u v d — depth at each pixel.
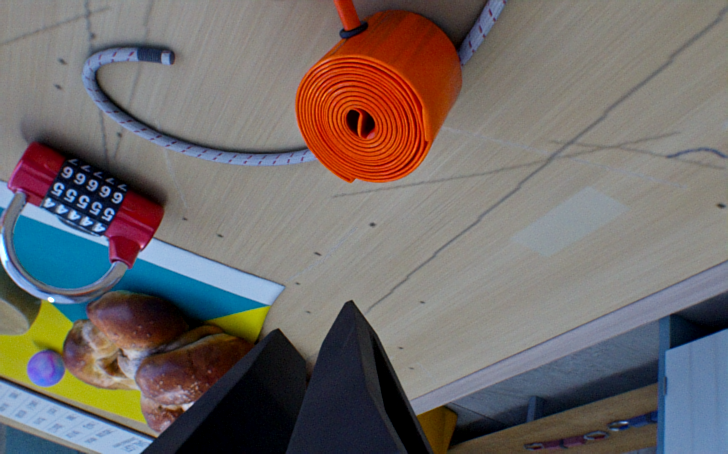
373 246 0.409
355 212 0.383
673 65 0.257
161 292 0.529
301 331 0.536
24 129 0.386
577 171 0.316
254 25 0.285
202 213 0.420
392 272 0.429
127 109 0.351
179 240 0.455
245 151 0.358
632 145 0.295
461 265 0.405
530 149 0.311
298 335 0.543
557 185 0.327
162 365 0.510
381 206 0.373
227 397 0.113
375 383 0.100
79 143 0.386
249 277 0.475
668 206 0.322
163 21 0.295
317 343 0.548
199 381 0.514
